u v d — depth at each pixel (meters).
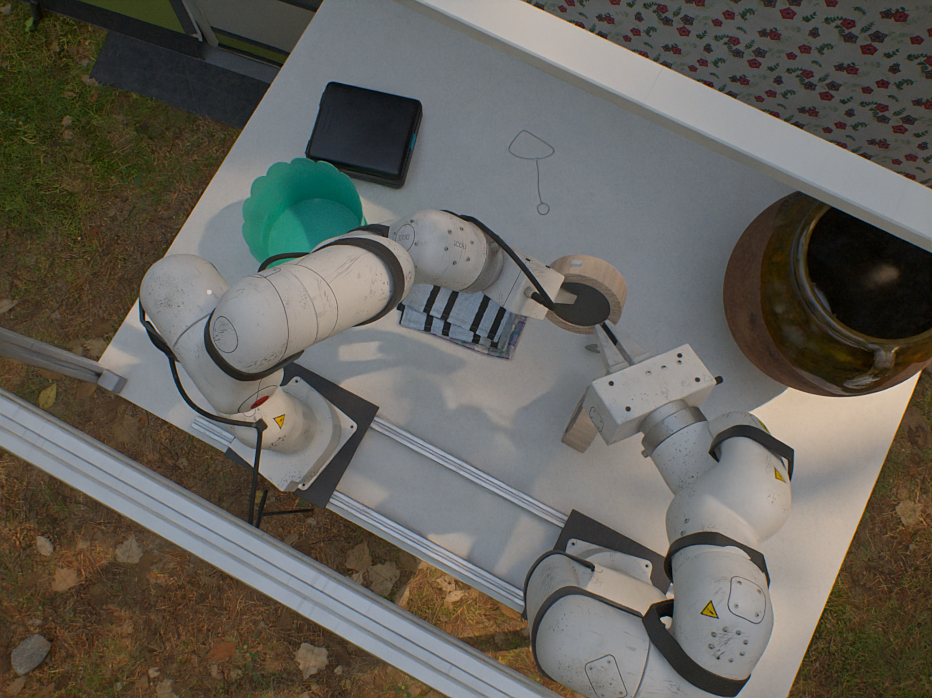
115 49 2.226
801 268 0.908
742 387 1.176
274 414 0.870
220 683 1.887
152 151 2.165
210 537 0.491
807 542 1.131
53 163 2.160
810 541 1.131
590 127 1.262
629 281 1.210
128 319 1.201
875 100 1.003
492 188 1.241
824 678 1.885
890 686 1.880
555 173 1.246
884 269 1.108
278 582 0.480
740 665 0.591
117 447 2.002
